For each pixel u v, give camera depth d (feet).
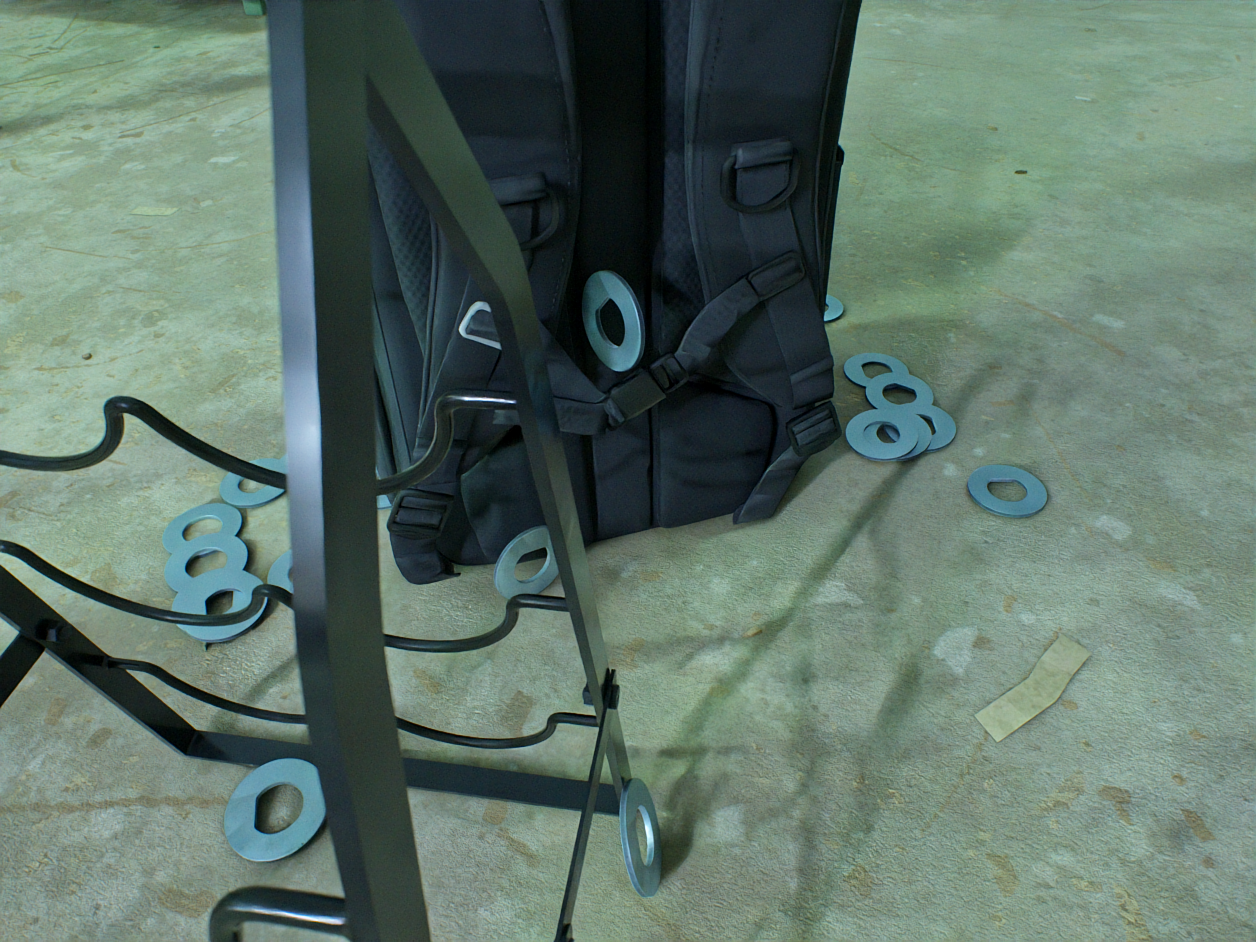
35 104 4.275
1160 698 1.601
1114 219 3.018
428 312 1.333
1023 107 3.836
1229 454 2.094
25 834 1.473
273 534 1.991
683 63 1.308
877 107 3.891
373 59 0.386
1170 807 1.446
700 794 1.489
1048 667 1.652
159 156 3.720
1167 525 1.926
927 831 1.429
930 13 4.975
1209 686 1.617
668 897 1.363
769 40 1.182
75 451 2.239
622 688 1.653
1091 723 1.567
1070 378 2.341
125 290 2.860
